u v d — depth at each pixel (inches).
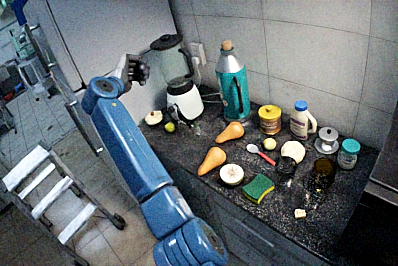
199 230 15.64
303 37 30.69
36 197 83.59
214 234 17.84
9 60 178.32
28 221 74.12
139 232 64.83
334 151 31.63
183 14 46.25
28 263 59.63
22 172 49.68
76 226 56.45
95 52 38.85
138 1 40.70
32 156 54.05
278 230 25.42
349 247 19.50
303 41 31.06
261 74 40.80
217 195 35.87
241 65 36.15
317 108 35.75
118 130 20.17
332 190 27.39
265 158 33.73
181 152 39.15
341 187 27.31
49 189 85.95
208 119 44.40
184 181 53.74
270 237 30.60
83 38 36.48
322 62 30.67
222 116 44.19
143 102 49.47
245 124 41.08
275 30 33.45
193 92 43.11
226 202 34.83
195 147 39.36
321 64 30.97
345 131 33.77
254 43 37.91
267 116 36.30
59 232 68.68
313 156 32.35
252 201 29.29
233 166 32.31
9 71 192.61
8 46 183.83
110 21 38.63
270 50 36.36
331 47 28.34
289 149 31.49
